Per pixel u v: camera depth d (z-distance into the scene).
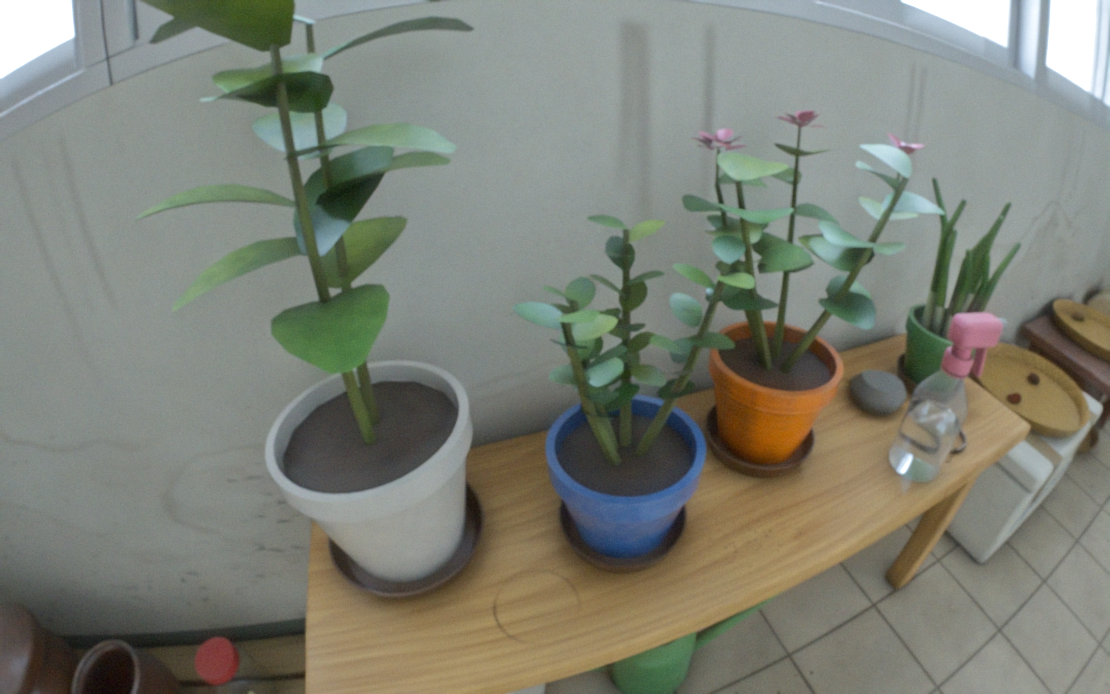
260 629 0.635
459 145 0.406
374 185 0.284
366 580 0.398
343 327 0.239
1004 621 0.626
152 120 0.293
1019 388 0.796
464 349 0.511
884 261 0.657
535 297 0.508
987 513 0.719
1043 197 0.753
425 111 0.381
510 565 0.423
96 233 0.313
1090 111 0.706
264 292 0.408
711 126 0.469
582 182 0.461
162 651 0.572
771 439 0.467
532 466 0.530
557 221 0.473
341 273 0.324
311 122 0.296
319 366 0.212
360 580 0.399
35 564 0.427
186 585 0.544
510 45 0.374
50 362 0.339
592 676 0.678
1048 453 0.638
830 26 0.442
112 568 0.485
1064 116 0.657
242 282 0.396
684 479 0.360
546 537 0.449
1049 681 0.495
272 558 0.570
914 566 0.697
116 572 0.490
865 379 0.572
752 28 0.423
